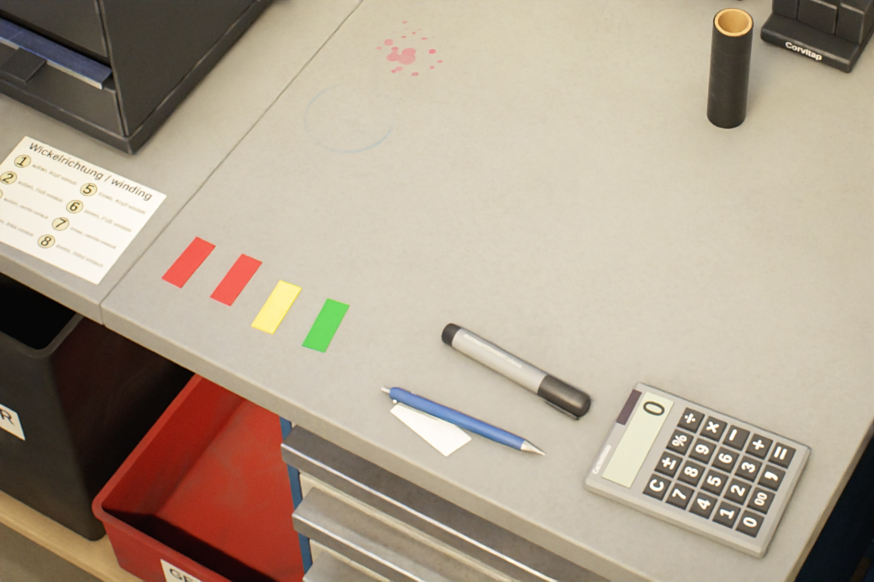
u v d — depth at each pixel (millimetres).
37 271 1780
